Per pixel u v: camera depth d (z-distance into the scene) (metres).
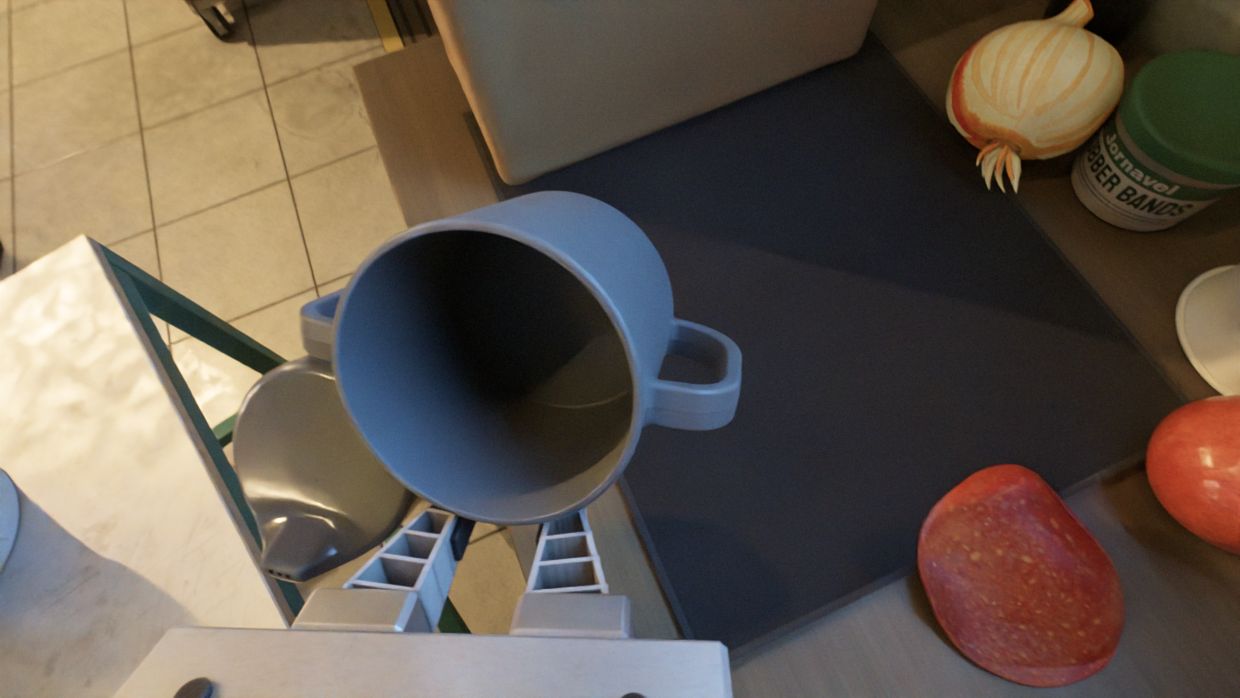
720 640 0.255
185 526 0.464
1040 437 0.279
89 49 1.539
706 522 0.274
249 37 1.517
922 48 0.378
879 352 0.300
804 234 0.329
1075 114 0.292
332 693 0.106
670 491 0.280
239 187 1.333
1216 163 0.265
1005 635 0.249
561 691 0.104
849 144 0.350
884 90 0.363
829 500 0.274
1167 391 0.283
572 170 0.356
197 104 1.439
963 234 0.322
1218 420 0.239
